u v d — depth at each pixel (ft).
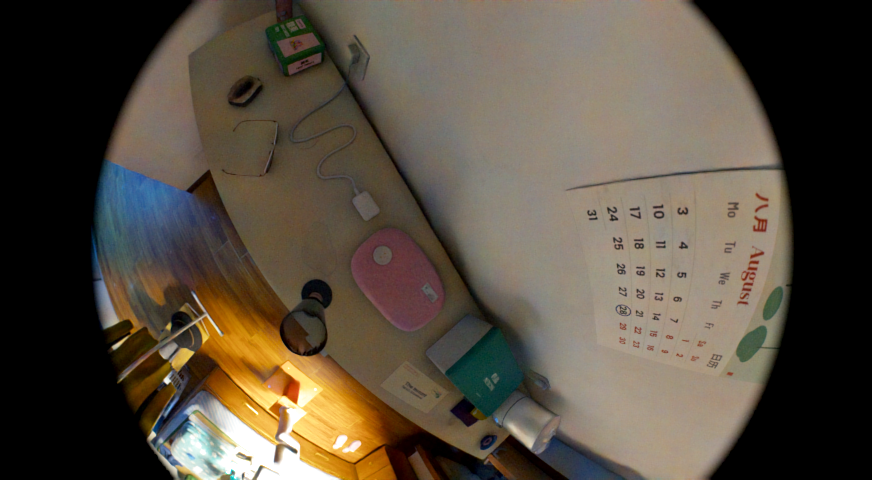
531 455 3.864
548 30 0.362
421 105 1.016
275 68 1.032
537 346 1.672
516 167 0.837
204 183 2.855
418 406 1.803
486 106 0.741
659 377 0.648
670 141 0.306
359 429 4.849
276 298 3.968
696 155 0.255
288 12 0.819
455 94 0.808
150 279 1.898
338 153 1.414
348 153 1.451
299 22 0.873
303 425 4.023
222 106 0.856
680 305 0.459
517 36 0.441
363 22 0.793
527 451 4.039
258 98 1.020
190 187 2.503
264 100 1.052
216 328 3.016
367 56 0.985
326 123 1.341
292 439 2.431
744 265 0.186
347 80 1.273
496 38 0.492
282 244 1.256
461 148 1.021
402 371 1.720
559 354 1.440
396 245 1.531
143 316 1.586
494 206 1.108
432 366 1.868
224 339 3.177
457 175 1.189
